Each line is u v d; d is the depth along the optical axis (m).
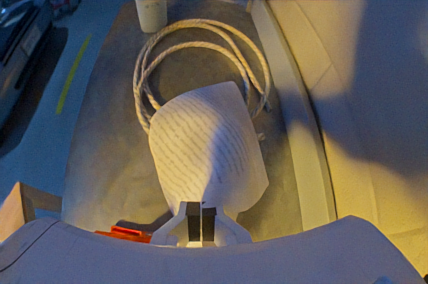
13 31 0.488
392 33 0.074
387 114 0.097
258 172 0.178
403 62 0.069
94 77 0.238
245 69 0.289
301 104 0.215
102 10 1.685
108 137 0.206
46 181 0.827
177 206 0.152
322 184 0.171
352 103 0.147
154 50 0.279
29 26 0.701
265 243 0.057
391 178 0.091
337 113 0.174
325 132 0.199
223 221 0.083
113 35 0.284
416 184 0.060
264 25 0.313
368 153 0.125
